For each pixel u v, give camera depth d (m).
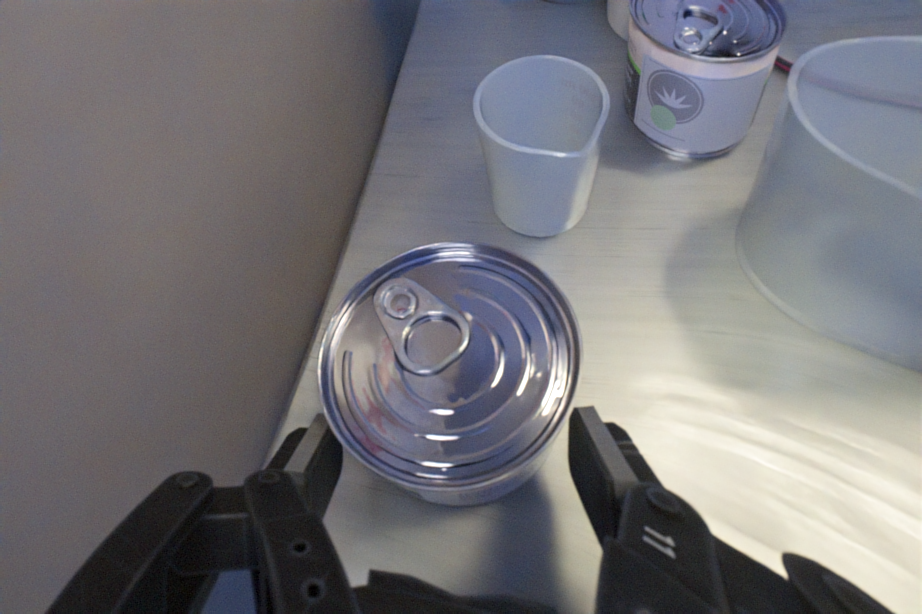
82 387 0.152
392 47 0.471
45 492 0.131
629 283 0.178
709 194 0.191
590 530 0.123
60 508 0.136
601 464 0.091
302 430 0.133
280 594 0.062
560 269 0.195
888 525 0.115
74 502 0.140
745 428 0.129
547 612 0.064
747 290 0.155
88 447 0.149
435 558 0.128
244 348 0.244
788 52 0.228
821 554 0.113
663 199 0.199
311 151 0.317
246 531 0.091
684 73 0.185
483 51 0.316
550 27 0.313
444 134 0.275
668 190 0.201
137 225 0.184
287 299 0.286
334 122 0.349
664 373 0.146
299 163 0.302
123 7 0.181
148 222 0.189
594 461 0.095
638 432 0.136
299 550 0.072
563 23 0.312
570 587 0.116
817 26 0.234
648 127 0.219
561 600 0.115
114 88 0.177
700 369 0.143
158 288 0.192
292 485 0.097
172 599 0.084
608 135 0.237
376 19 0.432
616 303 0.174
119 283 0.173
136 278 0.181
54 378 0.142
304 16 0.312
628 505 0.079
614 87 0.259
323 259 0.330
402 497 0.146
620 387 0.149
